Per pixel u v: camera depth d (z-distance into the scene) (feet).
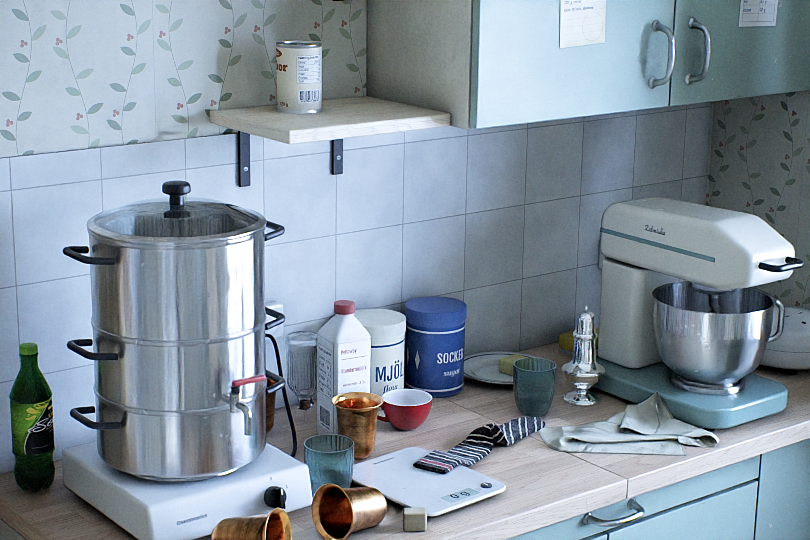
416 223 9.123
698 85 8.992
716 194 10.721
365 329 8.163
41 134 7.548
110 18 7.645
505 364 9.365
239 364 7.021
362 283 8.964
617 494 7.804
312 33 8.416
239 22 8.112
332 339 8.078
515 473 7.881
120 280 6.826
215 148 8.143
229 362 6.975
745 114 10.410
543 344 10.019
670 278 9.107
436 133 9.070
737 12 9.068
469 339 9.596
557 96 8.302
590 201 10.006
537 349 9.936
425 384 8.974
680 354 8.596
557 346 10.005
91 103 7.680
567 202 9.876
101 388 7.088
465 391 9.112
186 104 8.019
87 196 7.735
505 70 8.028
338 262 8.821
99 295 6.957
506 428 8.450
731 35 9.079
